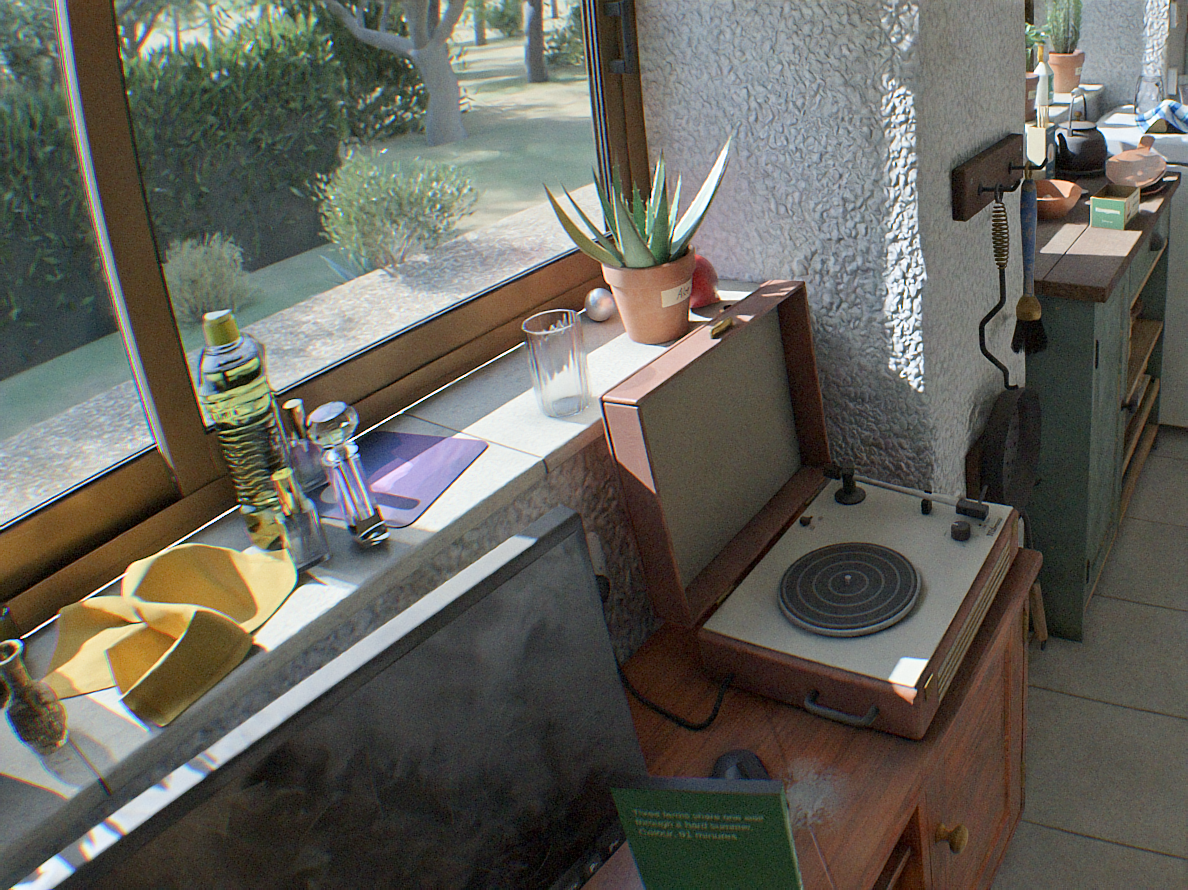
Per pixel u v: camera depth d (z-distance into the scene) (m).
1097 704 1.789
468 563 0.832
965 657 1.071
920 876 0.984
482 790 0.582
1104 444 1.986
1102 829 1.496
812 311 1.351
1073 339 1.753
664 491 1.028
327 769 0.463
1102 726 1.732
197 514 0.729
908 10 1.162
